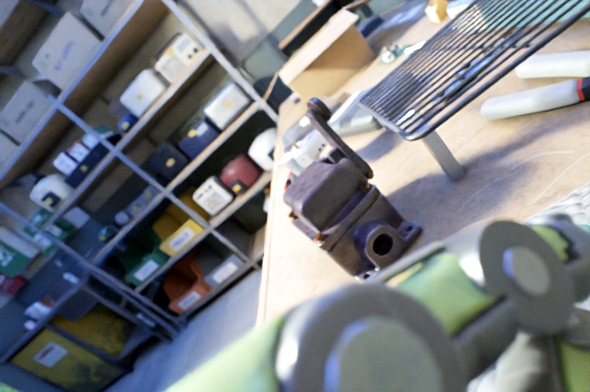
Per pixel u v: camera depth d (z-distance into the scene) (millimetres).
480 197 235
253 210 2661
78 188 2043
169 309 3117
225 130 1956
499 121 283
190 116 2301
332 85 894
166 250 2298
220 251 2794
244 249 2506
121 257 2491
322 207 250
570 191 188
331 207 252
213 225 2200
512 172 230
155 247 2518
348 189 254
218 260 2745
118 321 3016
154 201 2103
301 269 341
